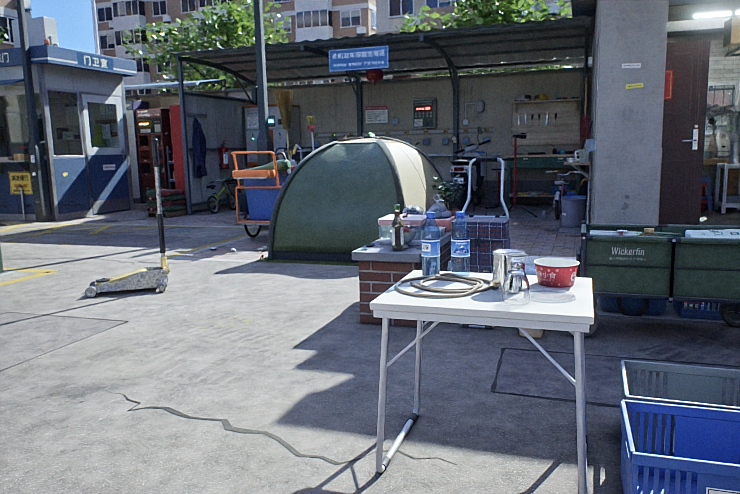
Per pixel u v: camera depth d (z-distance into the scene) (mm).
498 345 3111
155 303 4152
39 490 1855
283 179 6730
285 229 5669
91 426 2286
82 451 2094
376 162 5646
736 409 1763
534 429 2180
